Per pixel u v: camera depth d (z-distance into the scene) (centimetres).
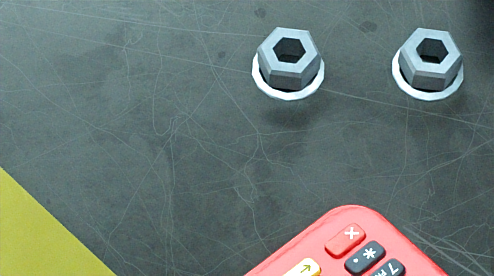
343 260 42.2
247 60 48.3
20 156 46.3
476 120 47.1
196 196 45.5
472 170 46.0
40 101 47.5
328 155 46.3
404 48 47.0
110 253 44.4
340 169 46.1
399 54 47.4
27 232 44.1
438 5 49.6
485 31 49.0
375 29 49.0
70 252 43.7
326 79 47.9
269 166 46.1
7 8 49.6
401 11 49.5
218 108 47.3
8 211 44.5
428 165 46.1
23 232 44.1
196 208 45.3
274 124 47.0
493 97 47.5
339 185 45.7
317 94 47.6
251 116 47.1
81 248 43.8
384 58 48.4
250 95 47.6
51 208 45.3
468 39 48.8
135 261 44.3
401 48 47.1
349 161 46.2
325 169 46.1
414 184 45.8
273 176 45.9
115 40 48.8
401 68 47.7
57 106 47.4
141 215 45.2
